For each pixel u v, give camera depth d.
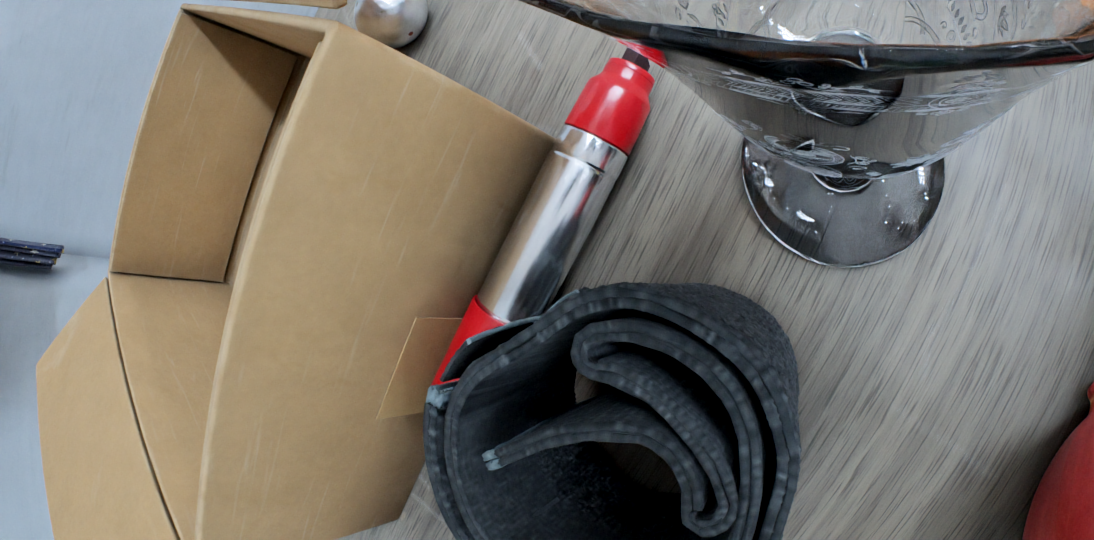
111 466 0.183
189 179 0.308
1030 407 0.095
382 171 0.137
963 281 0.113
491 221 0.183
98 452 0.191
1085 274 0.087
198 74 0.278
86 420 0.206
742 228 0.157
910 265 0.124
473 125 0.154
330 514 0.191
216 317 0.319
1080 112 0.087
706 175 0.166
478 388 0.113
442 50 0.251
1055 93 0.093
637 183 0.181
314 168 0.120
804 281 0.144
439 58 0.252
